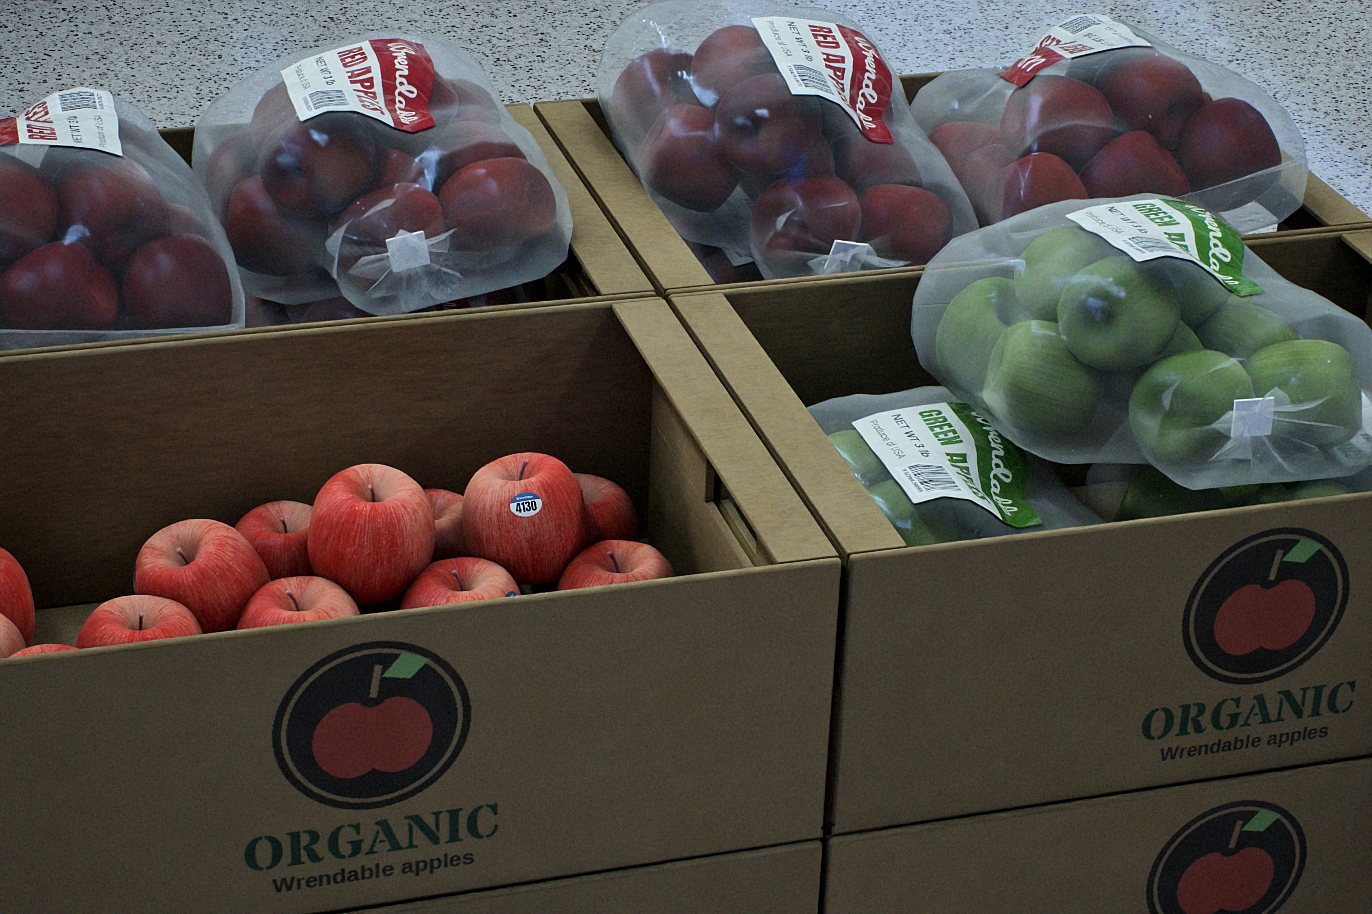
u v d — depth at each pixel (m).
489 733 1.468
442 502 1.746
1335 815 1.665
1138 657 1.574
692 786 1.522
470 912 1.510
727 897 1.558
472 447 1.771
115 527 1.724
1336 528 1.573
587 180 1.928
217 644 1.396
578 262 1.989
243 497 1.740
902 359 1.836
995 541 1.509
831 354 1.818
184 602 1.628
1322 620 1.601
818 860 1.566
